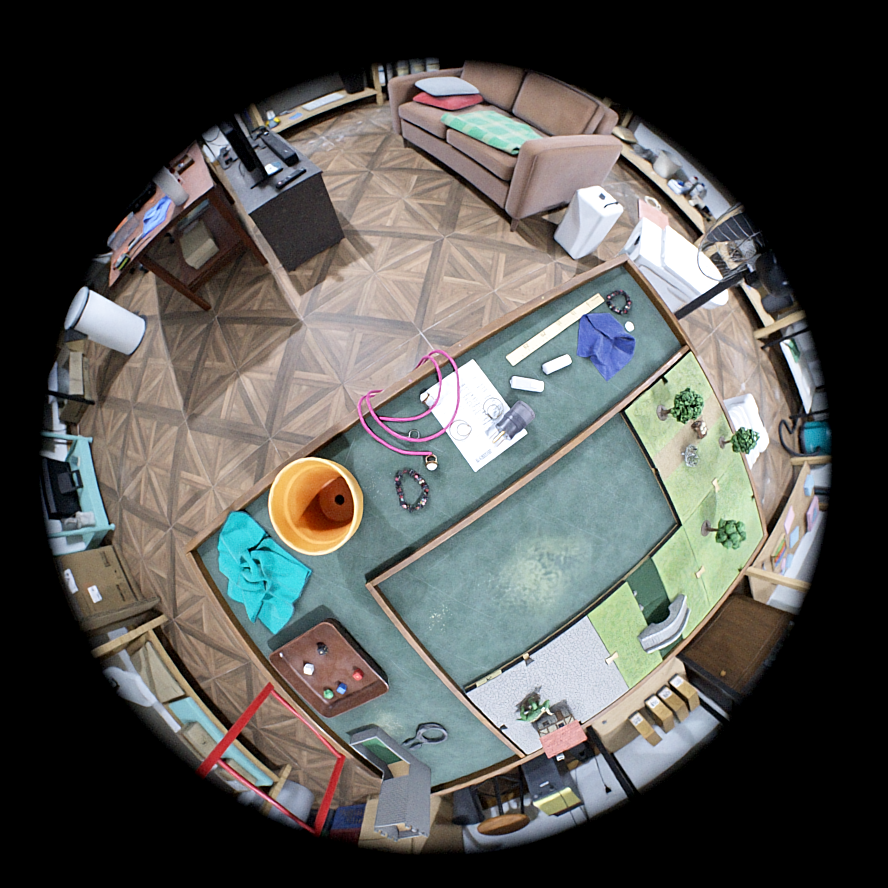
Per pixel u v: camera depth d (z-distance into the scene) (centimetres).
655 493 48.6
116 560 112.6
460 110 93.3
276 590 46.7
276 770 112.0
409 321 128.7
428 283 130.0
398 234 132.0
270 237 99.4
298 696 46.0
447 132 94.9
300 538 38.1
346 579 47.7
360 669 46.1
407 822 26.3
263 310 129.5
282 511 38.1
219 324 129.3
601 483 48.7
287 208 90.8
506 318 48.3
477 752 45.1
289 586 46.8
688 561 45.7
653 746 80.8
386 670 46.6
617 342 49.4
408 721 45.8
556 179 93.1
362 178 135.5
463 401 49.5
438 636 47.1
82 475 110.6
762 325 131.4
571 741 35.8
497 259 131.0
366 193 134.4
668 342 50.5
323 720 45.6
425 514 48.4
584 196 93.4
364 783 112.5
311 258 131.3
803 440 117.8
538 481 48.8
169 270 132.9
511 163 90.7
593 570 47.8
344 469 37.9
